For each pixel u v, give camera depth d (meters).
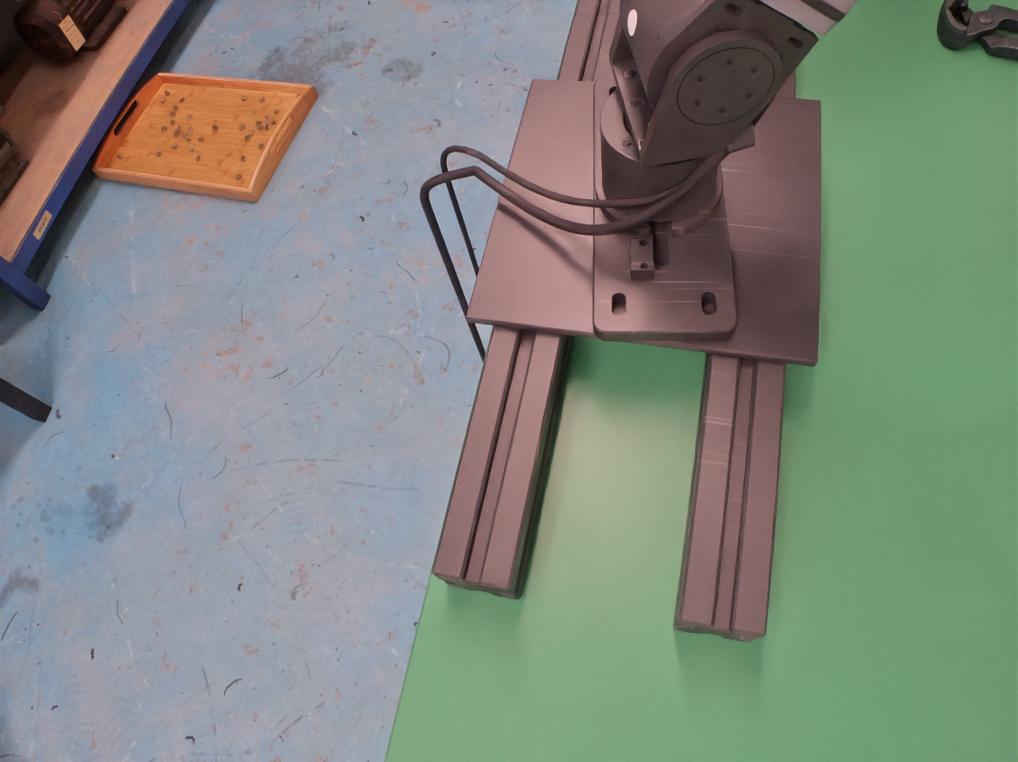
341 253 1.473
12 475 1.342
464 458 0.361
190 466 1.301
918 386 0.388
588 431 0.402
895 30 0.512
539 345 0.384
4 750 1.103
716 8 0.262
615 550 0.371
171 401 1.369
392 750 0.341
